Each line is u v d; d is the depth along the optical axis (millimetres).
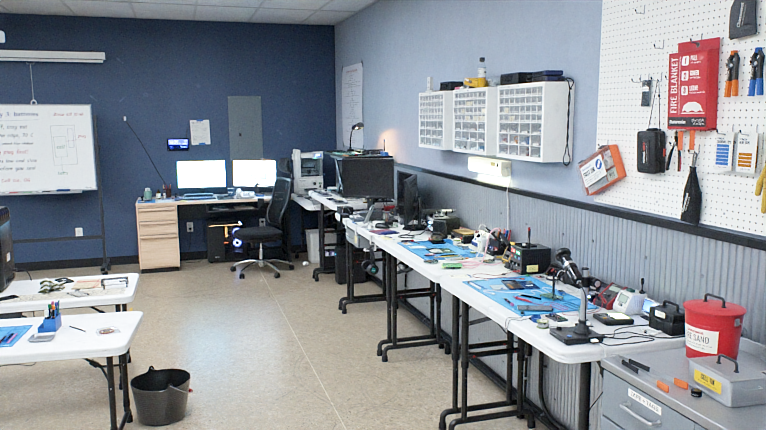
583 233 3286
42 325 3491
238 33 7820
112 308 6035
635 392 2099
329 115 8271
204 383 4334
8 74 7194
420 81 5396
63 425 3773
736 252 2390
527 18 3733
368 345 5017
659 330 2570
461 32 4588
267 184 7862
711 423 1795
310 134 8235
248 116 7982
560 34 3425
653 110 2761
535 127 3435
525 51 3771
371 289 6615
